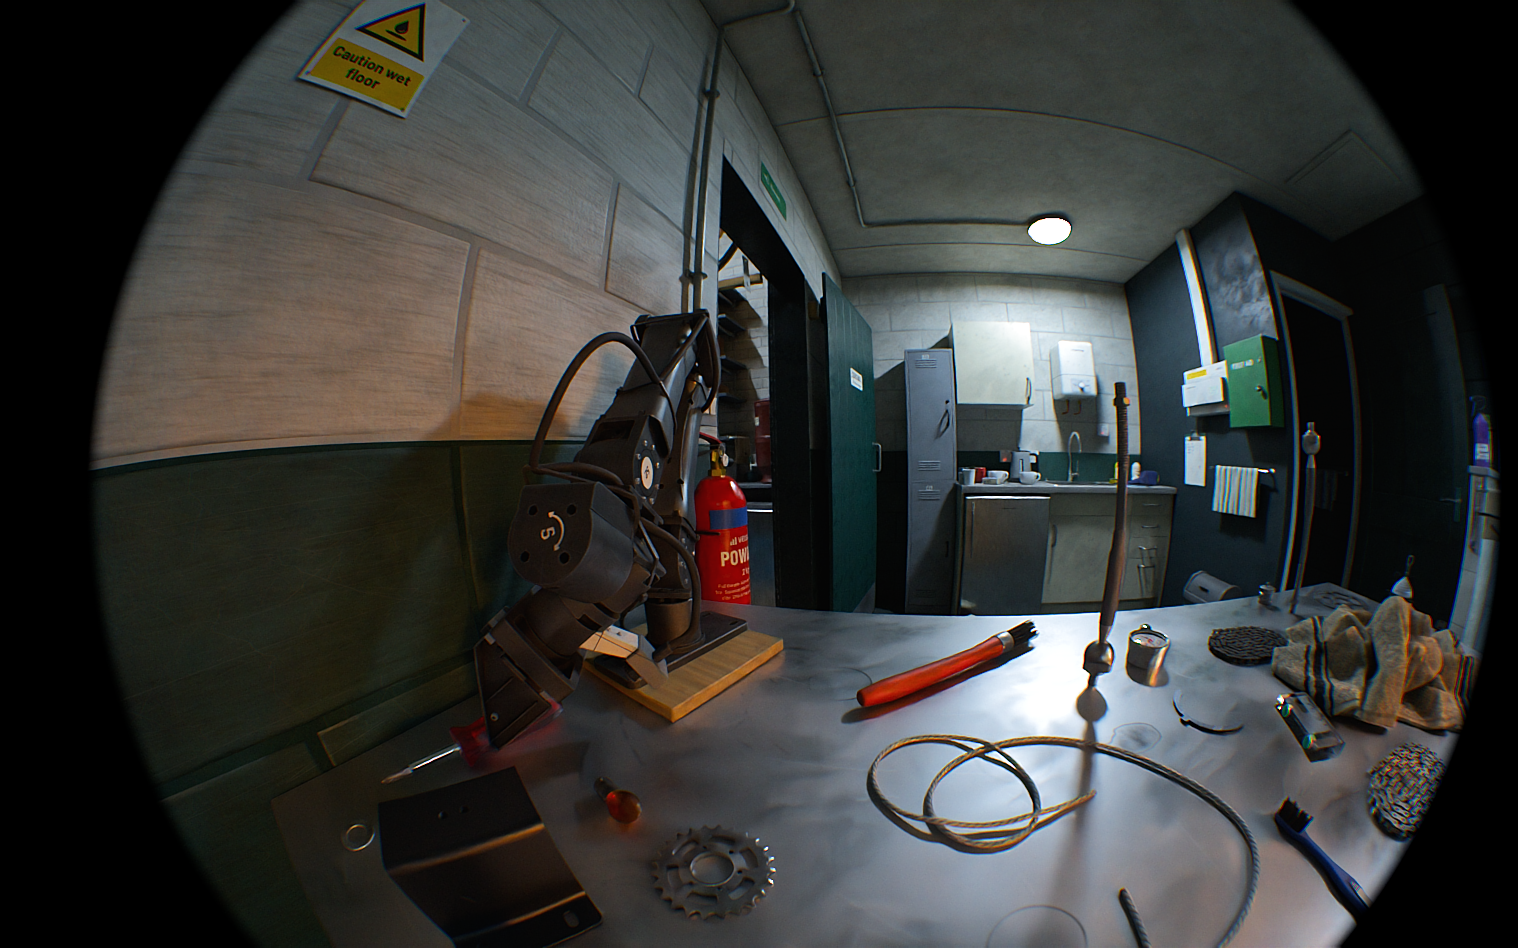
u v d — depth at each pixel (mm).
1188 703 225
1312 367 958
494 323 335
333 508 179
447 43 114
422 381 262
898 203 1754
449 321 279
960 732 283
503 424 366
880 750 274
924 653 433
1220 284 1112
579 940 96
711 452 717
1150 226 1358
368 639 200
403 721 216
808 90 970
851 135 1234
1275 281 740
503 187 294
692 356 433
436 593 280
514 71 223
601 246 482
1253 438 1092
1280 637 241
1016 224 1755
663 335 404
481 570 338
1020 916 106
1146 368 2093
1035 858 142
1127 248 1675
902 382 2779
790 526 1822
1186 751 173
